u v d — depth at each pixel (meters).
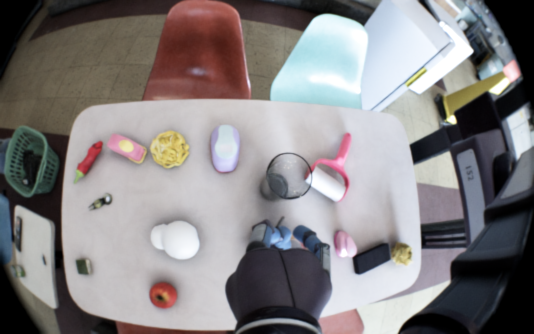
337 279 0.547
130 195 0.514
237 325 0.122
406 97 1.781
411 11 0.852
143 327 0.651
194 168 0.561
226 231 0.536
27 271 0.539
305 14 1.825
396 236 0.609
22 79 1.162
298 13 1.811
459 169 0.328
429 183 1.586
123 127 0.553
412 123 1.708
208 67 0.895
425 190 1.559
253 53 1.579
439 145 0.603
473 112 0.411
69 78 1.279
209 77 0.929
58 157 1.131
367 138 0.675
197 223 0.529
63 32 1.370
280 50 1.631
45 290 0.552
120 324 0.619
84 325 0.871
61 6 1.304
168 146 0.528
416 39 0.856
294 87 1.004
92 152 0.487
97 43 1.397
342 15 1.815
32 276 0.544
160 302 0.413
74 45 1.356
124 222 0.494
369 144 0.670
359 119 0.688
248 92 0.930
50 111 1.186
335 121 0.667
